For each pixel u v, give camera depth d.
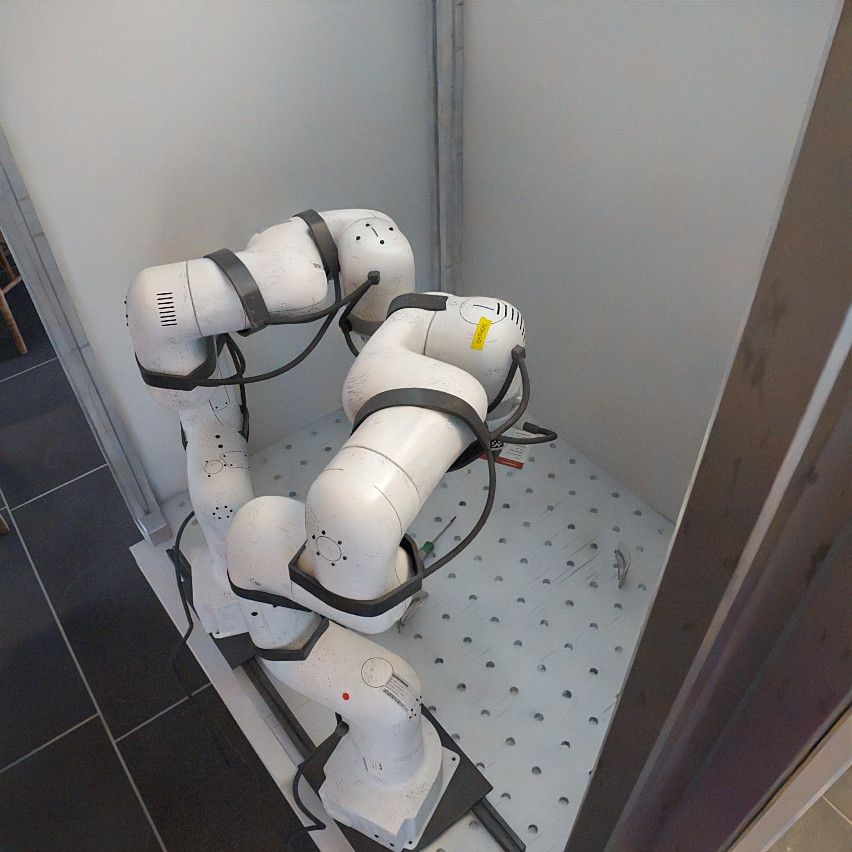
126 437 1.144
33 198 0.907
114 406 1.100
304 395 1.396
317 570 0.592
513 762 0.996
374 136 1.177
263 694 1.048
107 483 2.328
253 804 1.657
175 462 1.287
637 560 1.217
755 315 0.103
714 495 0.126
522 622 1.144
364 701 0.752
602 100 0.979
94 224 0.974
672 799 0.207
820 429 0.108
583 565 1.213
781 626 0.140
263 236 0.801
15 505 2.272
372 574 0.574
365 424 0.611
